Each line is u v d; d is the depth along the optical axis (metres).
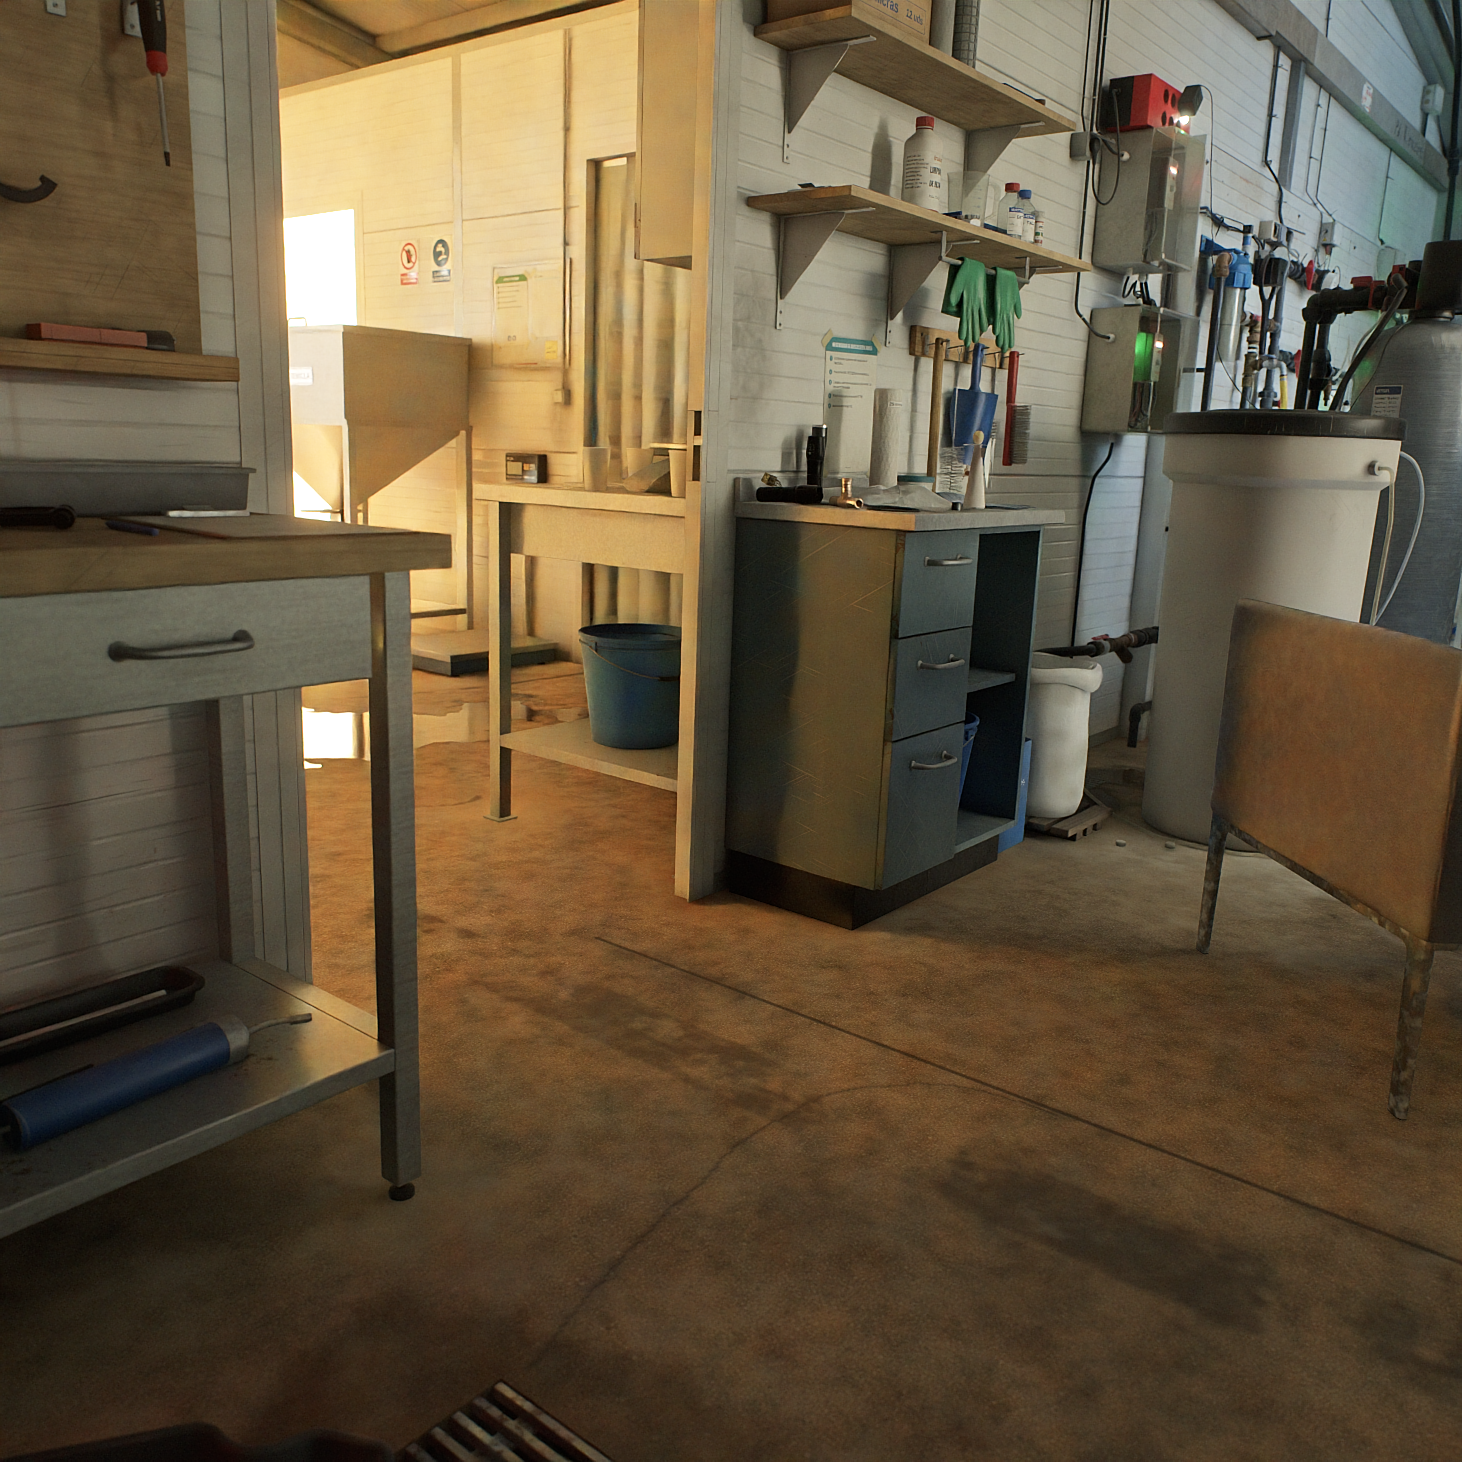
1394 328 3.373
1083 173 3.614
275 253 1.754
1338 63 5.047
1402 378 3.312
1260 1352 1.411
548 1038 2.087
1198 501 3.171
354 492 5.306
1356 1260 1.581
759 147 2.510
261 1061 1.528
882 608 2.444
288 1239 1.544
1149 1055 2.107
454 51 5.528
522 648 5.415
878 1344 1.400
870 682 2.486
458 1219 1.596
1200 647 3.207
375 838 1.532
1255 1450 1.270
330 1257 1.513
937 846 2.698
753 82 2.466
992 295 2.922
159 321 1.619
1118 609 4.353
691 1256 1.540
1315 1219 1.664
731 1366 1.359
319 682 1.394
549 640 5.590
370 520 6.410
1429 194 6.792
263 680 1.340
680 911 2.678
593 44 5.029
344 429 5.245
